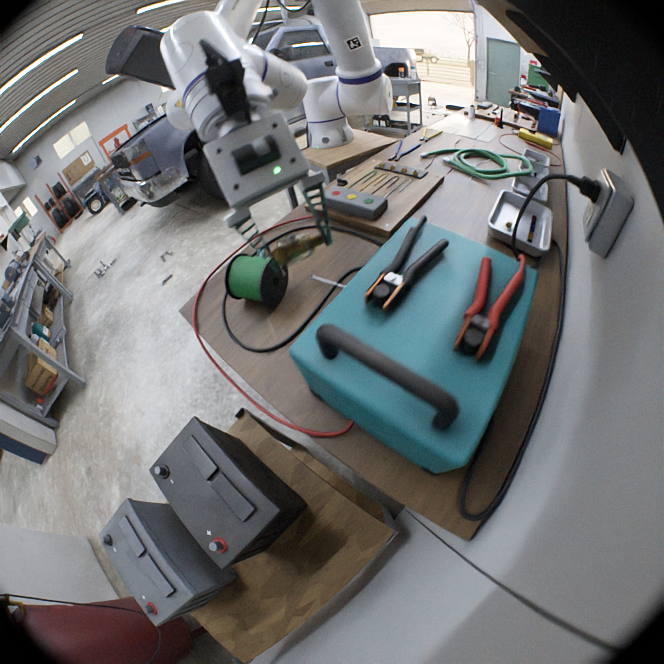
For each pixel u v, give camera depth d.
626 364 0.128
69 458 1.222
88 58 1.777
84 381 1.591
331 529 0.485
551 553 0.094
